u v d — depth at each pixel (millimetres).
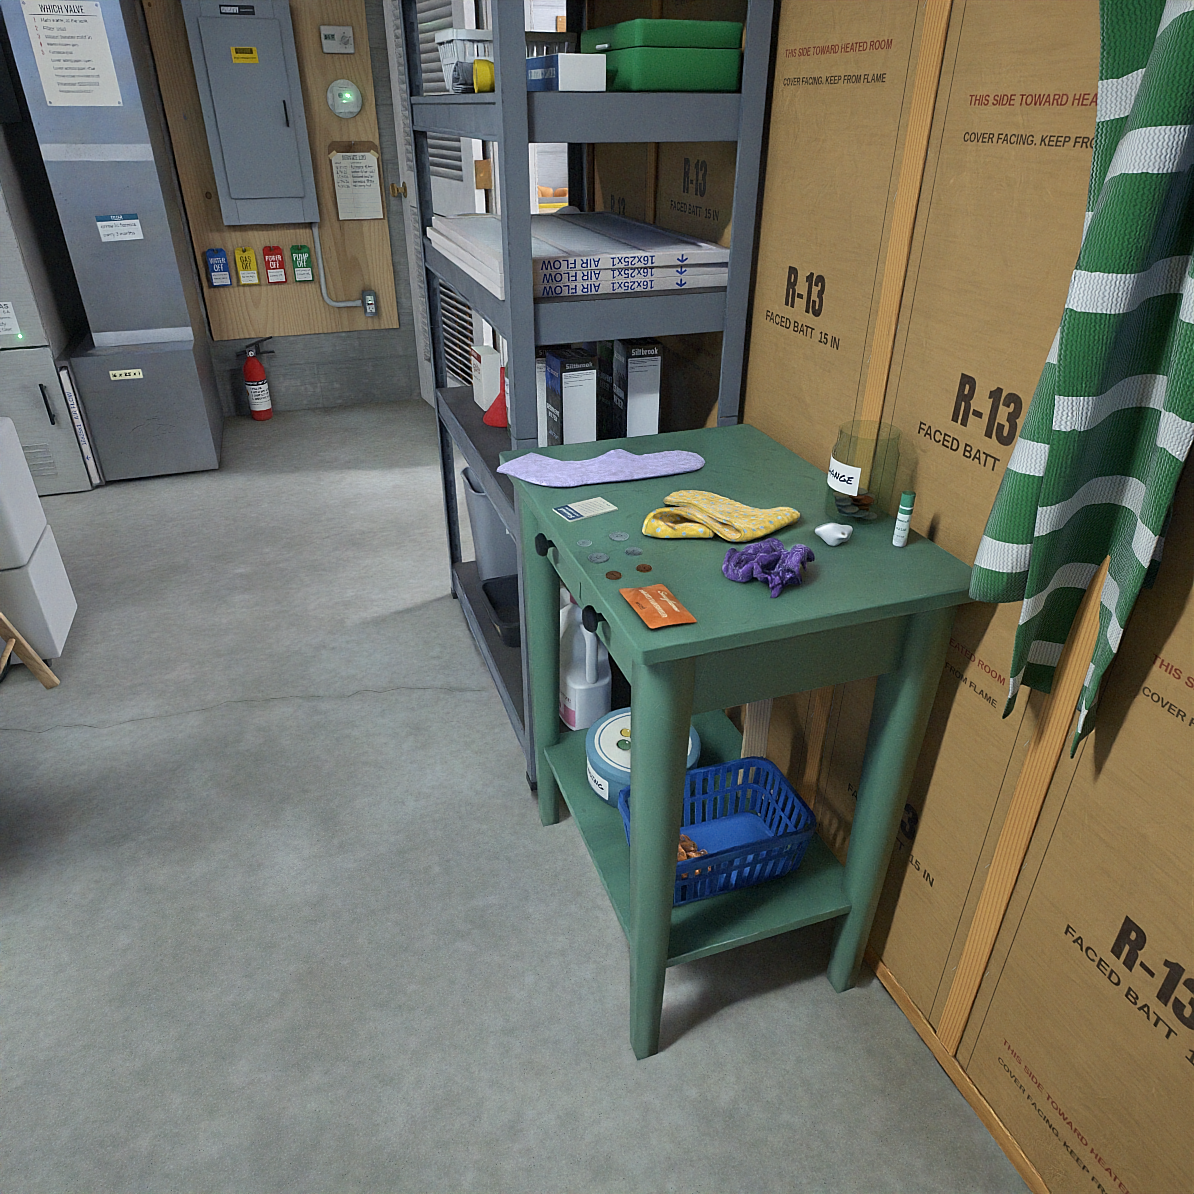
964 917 1165
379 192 3635
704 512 1107
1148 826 861
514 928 1471
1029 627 860
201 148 3369
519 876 1570
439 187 3222
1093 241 683
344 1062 1264
